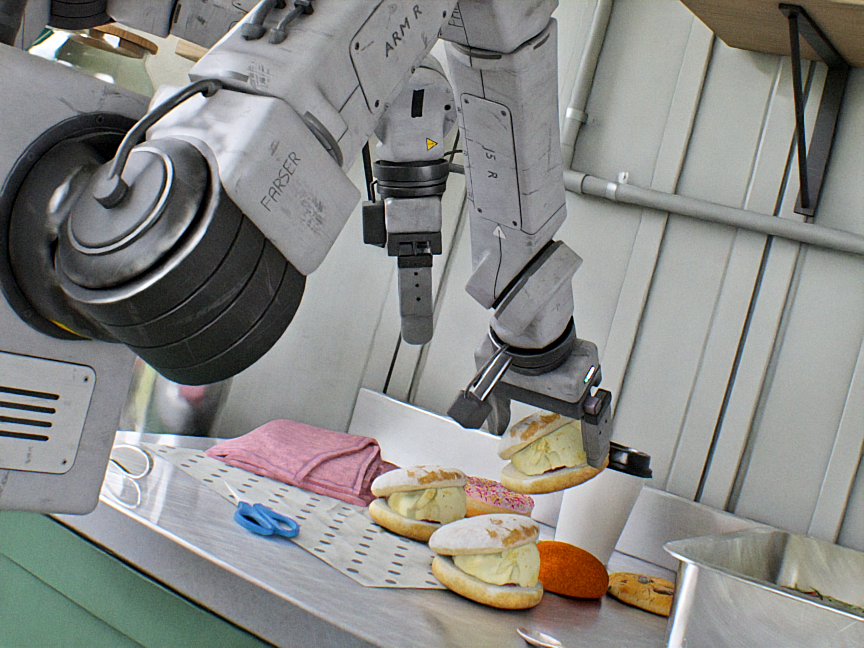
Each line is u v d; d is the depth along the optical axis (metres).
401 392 1.556
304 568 0.918
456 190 1.584
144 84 1.946
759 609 0.829
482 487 1.293
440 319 1.560
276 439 1.266
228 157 0.562
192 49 1.649
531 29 0.796
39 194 0.588
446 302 1.562
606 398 1.019
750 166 1.395
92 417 0.659
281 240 0.582
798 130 1.268
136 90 1.953
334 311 1.648
